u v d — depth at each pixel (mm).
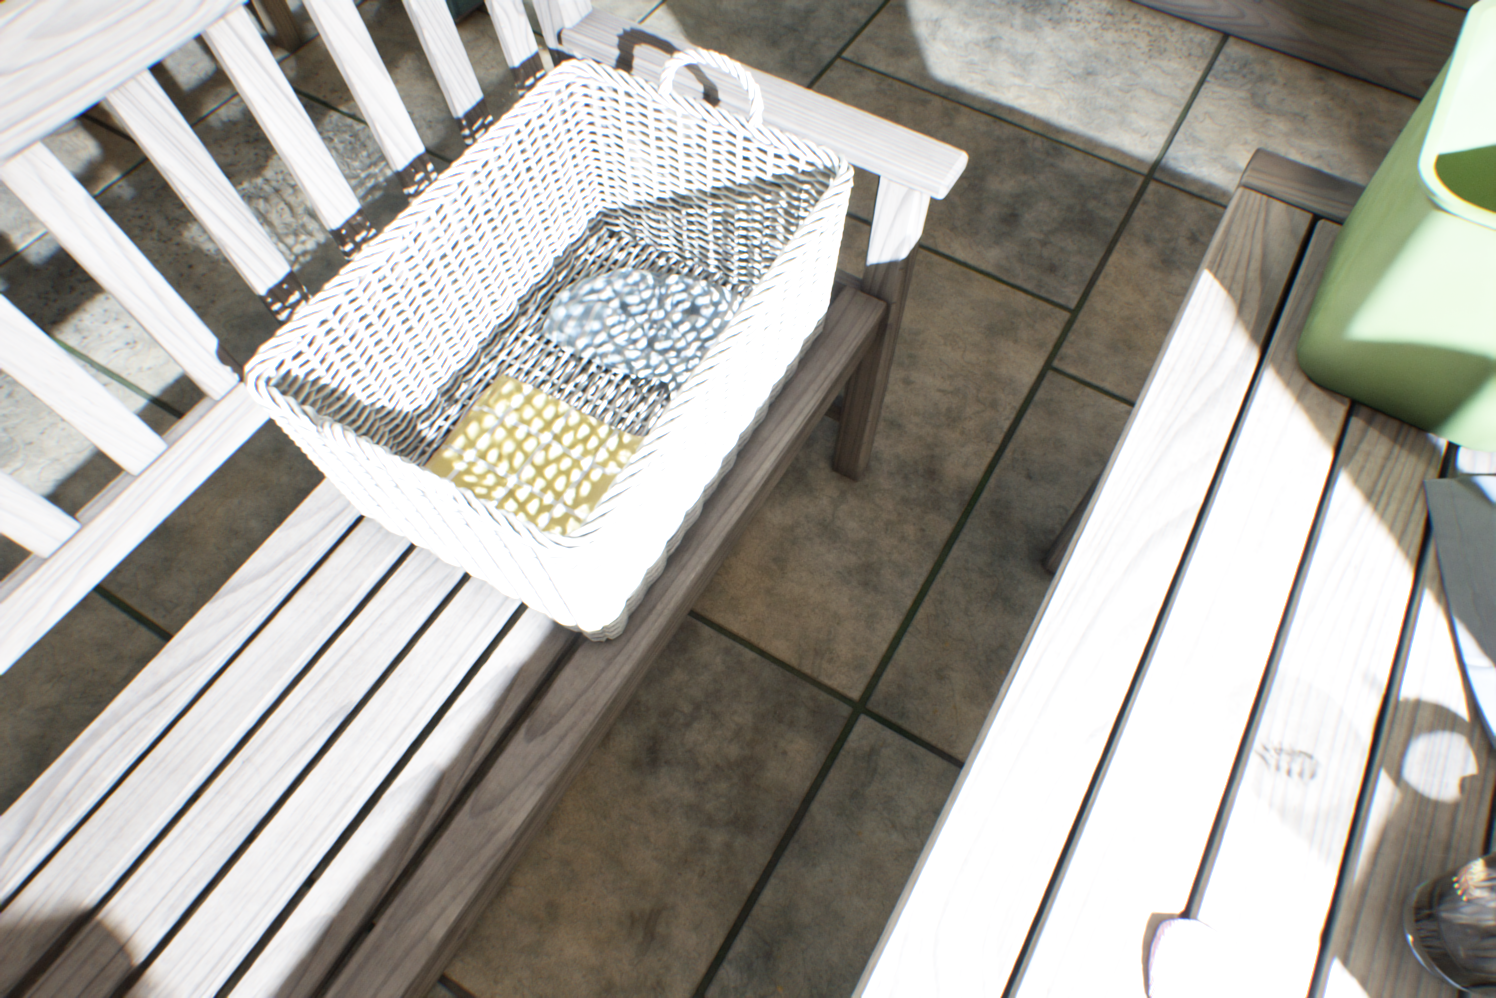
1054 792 549
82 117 1900
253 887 778
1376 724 586
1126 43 2102
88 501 1455
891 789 1265
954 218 1806
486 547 785
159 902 772
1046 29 2120
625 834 1228
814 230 856
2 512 728
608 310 1012
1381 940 512
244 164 1840
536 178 988
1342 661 594
